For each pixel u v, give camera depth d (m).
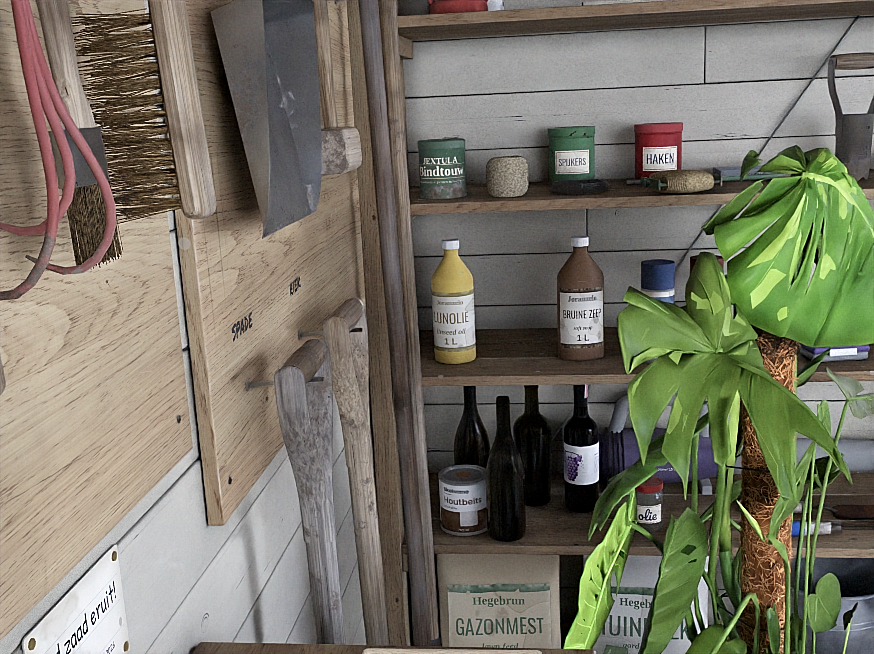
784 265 1.188
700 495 2.178
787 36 2.066
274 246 1.241
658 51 2.102
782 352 1.319
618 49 2.110
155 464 0.857
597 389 2.293
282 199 1.071
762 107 2.105
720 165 2.143
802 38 2.064
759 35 2.072
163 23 0.673
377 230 1.851
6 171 0.630
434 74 2.165
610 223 2.199
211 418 1.005
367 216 1.847
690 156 2.145
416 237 2.255
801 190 1.200
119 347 0.790
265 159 0.963
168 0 0.675
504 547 1.978
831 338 1.253
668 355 1.021
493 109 2.168
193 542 0.998
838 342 1.257
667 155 1.996
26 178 0.654
